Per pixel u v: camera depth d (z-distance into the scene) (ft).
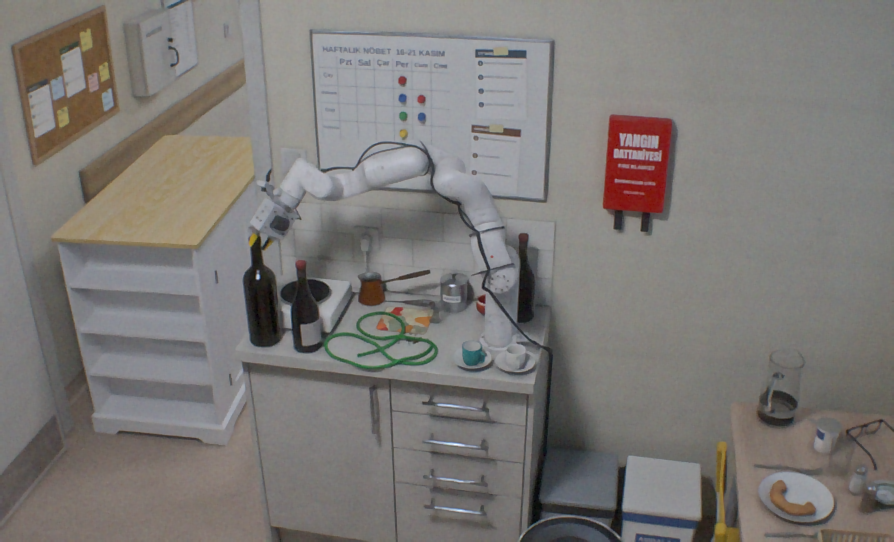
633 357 10.033
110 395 12.973
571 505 9.770
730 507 9.581
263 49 9.209
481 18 8.646
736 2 8.112
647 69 8.563
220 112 17.654
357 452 9.651
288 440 9.765
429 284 10.083
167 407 12.747
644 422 10.397
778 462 8.404
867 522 7.656
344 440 9.609
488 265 8.443
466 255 9.830
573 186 9.255
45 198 12.316
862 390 9.668
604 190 9.077
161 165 13.401
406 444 9.470
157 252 11.797
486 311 9.080
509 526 9.724
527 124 8.998
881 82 8.163
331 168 8.763
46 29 11.877
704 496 10.721
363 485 9.853
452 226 9.703
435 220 9.709
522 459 9.270
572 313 9.927
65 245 11.493
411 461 9.564
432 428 9.307
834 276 9.137
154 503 11.455
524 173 9.242
